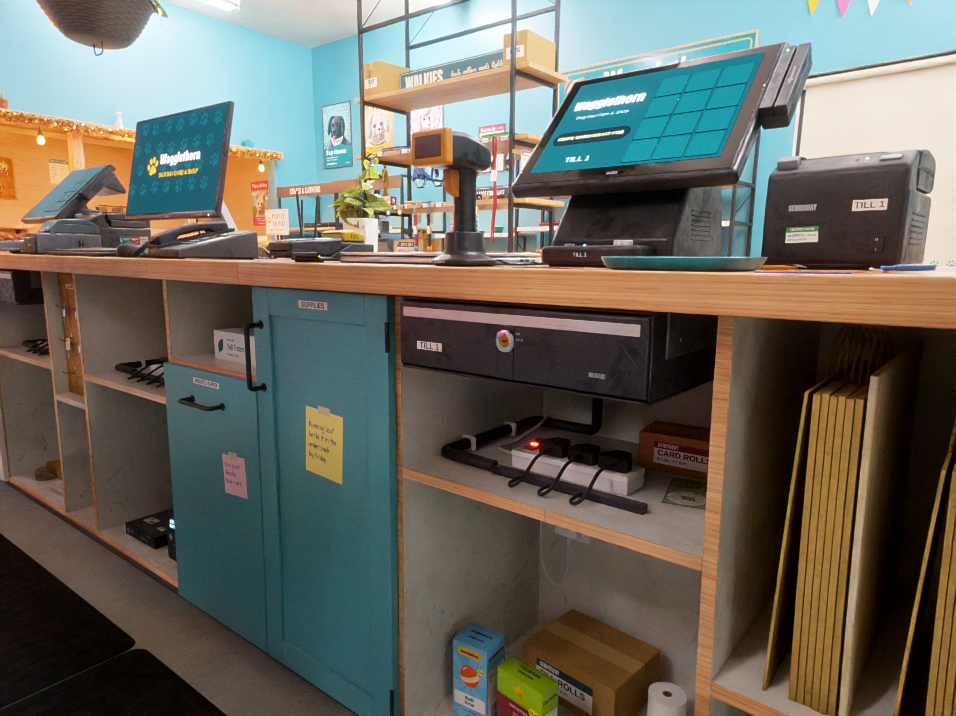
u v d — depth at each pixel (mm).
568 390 820
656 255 922
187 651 1588
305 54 7824
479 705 1195
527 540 1452
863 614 773
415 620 1183
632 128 1000
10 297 2083
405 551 1142
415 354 976
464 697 1212
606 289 761
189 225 1569
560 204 4076
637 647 1289
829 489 718
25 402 2515
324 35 7406
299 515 1305
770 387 876
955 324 561
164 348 2112
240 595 1479
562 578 1468
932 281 567
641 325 739
